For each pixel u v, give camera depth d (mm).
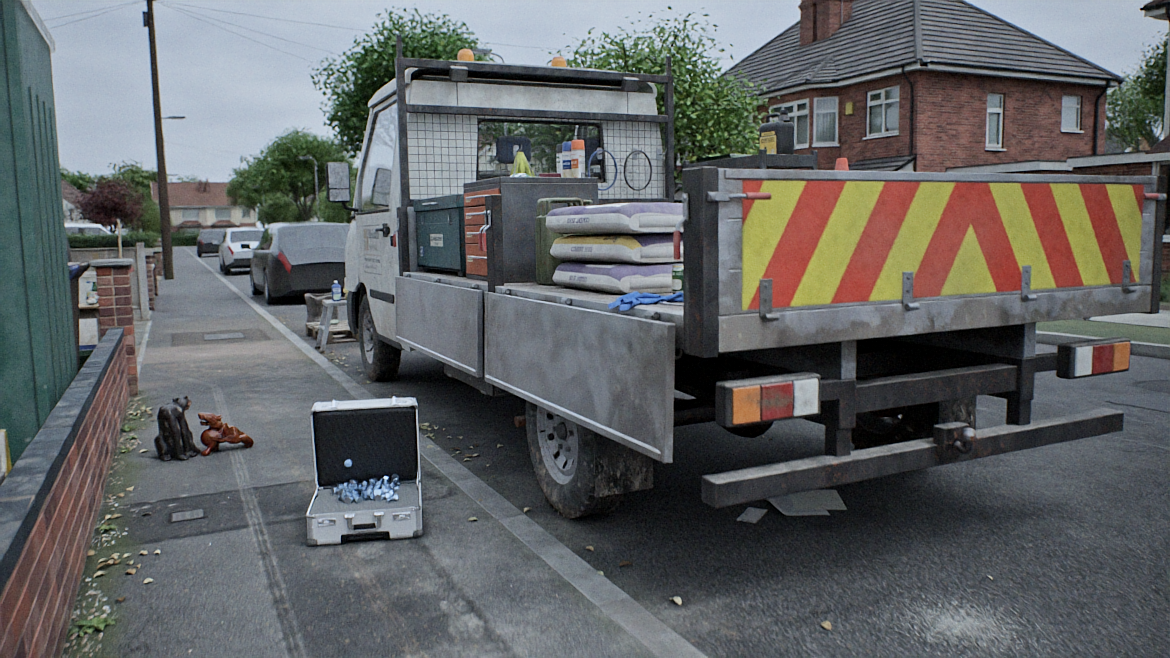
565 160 4283
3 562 1785
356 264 6911
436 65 5425
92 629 2589
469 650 2432
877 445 4260
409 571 3008
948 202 2719
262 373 7385
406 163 5402
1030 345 3082
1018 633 2462
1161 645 2371
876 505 3614
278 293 14569
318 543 3260
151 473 4313
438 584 2893
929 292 2719
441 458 4487
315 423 3514
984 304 2832
